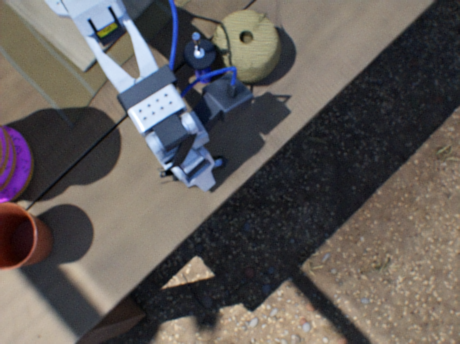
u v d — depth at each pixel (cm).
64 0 64.0
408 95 155.8
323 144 154.1
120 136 81.2
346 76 82.1
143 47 64.2
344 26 83.2
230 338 147.0
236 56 75.2
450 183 152.2
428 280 148.5
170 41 83.1
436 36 158.3
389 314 147.4
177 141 63.0
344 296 148.2
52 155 80.9
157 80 62.7
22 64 82.8
